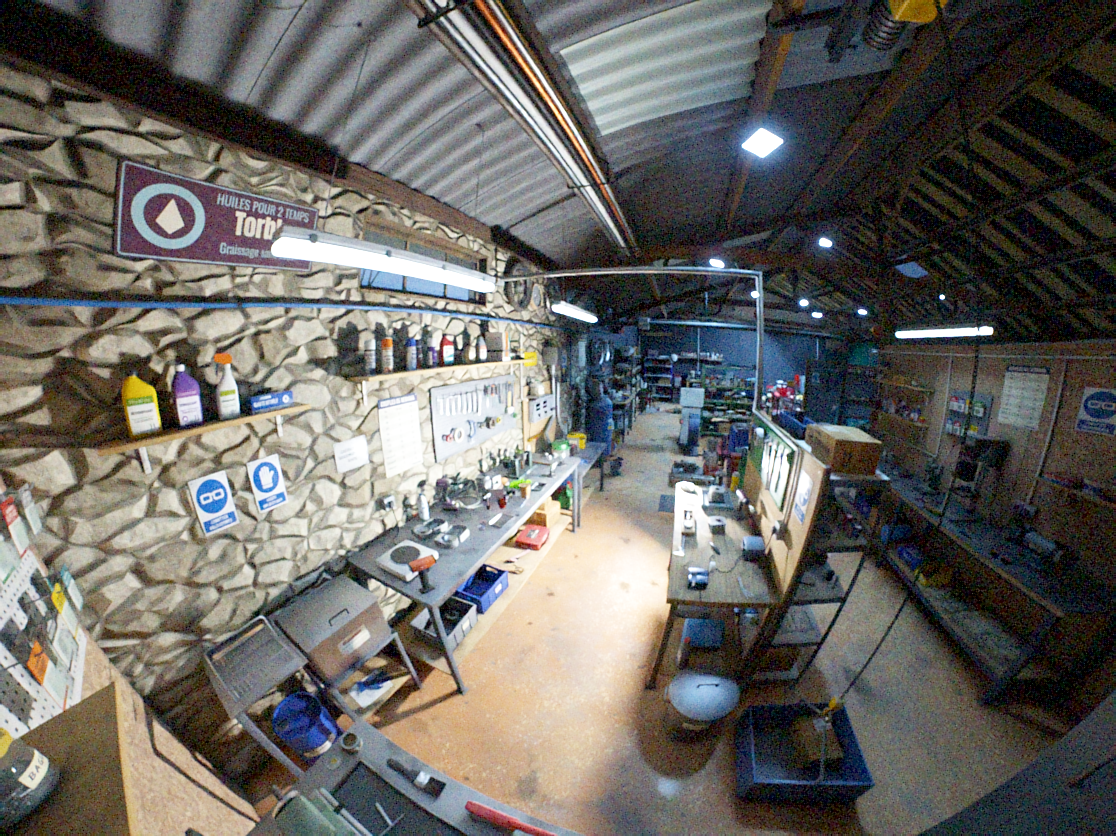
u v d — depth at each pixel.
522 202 2.455
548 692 1.548
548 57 0.911
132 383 0.454
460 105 1.166
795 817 0.557
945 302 3.458
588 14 0.751
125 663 0.347
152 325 0.534
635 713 1.355
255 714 0.698
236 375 0.909
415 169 1.555
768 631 1.242
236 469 0.913
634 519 3.921
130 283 0.441
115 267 0.389
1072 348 0.651
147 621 0.445
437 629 1.354
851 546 1.083
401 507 1.998
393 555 1.528
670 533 3.541
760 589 1.318
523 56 0.660
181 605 0.571
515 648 1.934
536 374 4.026
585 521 3.904
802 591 1.259
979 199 1.548
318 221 1.169
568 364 5.136
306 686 1.009
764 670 1.379
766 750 0.903
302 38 0.467
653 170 2.370
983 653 0.747
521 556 2.843
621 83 1.242
